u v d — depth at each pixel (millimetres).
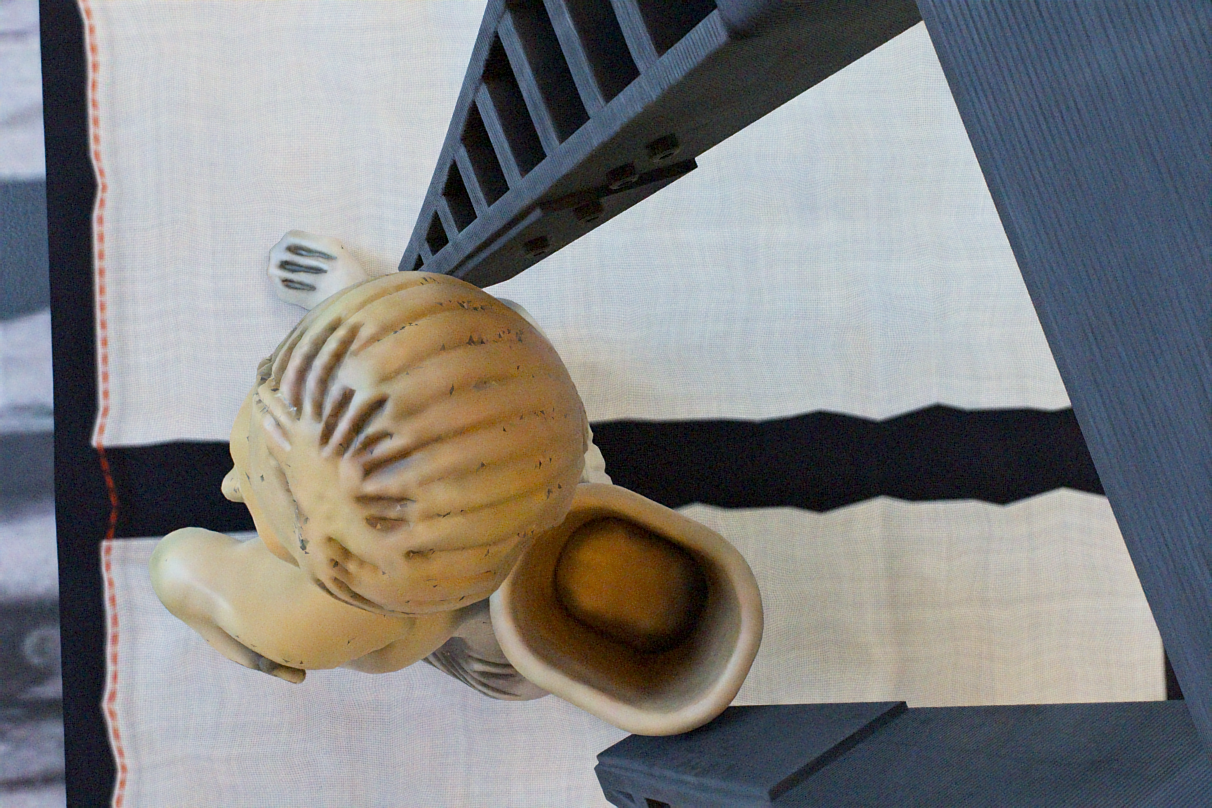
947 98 217
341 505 95
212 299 209
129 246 208
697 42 79
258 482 102
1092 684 215
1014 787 91
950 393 215
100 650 206
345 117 211
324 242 204
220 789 206
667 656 160
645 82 85
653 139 98
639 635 166
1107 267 53
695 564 166
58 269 207
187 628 206
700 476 212
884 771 104
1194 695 56
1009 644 214
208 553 125
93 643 206
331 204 210
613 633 166
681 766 122
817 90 215
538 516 101
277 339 209
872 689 212
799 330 214
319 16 211
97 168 208
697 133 103
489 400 97
